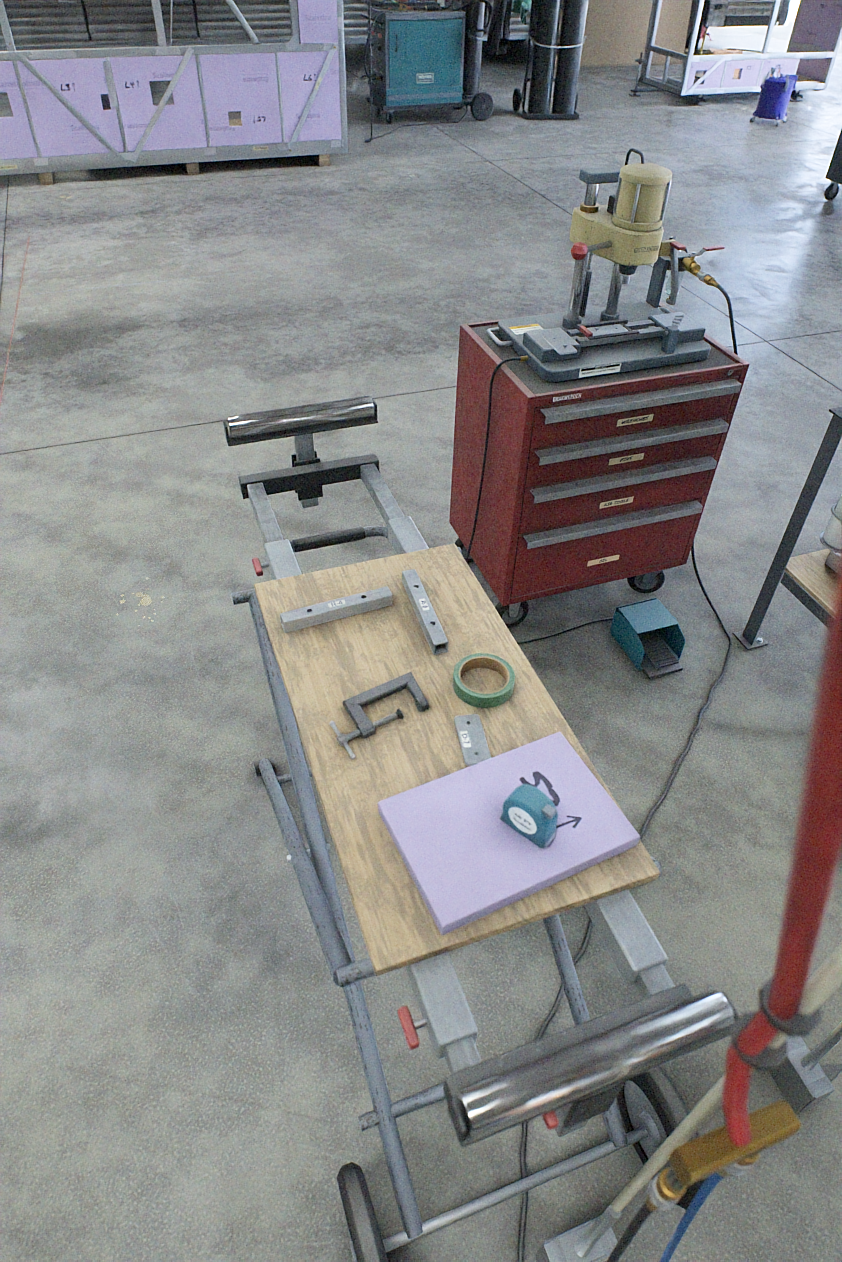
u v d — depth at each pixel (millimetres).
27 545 2831
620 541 2426
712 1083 1615
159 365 3875
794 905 405
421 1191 1470
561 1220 1443
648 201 1853
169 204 5734
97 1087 1581
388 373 3872
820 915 408
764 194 6323
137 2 8638
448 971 980
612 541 2414
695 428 2187
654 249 1929
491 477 2296
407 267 4924
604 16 10200
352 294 4586
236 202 5805
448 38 7423
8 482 3115
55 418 3482
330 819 1112
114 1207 1439
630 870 1067
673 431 2172
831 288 4862
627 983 1015
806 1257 1410
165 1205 1443
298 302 4482
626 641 2482
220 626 2554
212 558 2803
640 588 2737
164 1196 1453
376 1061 1368
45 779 2111
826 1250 1418
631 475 2226
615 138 7574
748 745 2256
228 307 4407
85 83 5686
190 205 5728
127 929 1819
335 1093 1585
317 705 1263
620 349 2111
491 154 7003
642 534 2439
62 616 2569
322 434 3438
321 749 1200
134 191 5946
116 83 5748
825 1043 1457
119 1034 1655
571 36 7650
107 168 6386
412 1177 1485
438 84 7645
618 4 10191
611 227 1924
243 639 2514
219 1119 1547
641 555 2503
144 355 3950
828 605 2213
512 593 2413
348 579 1490
